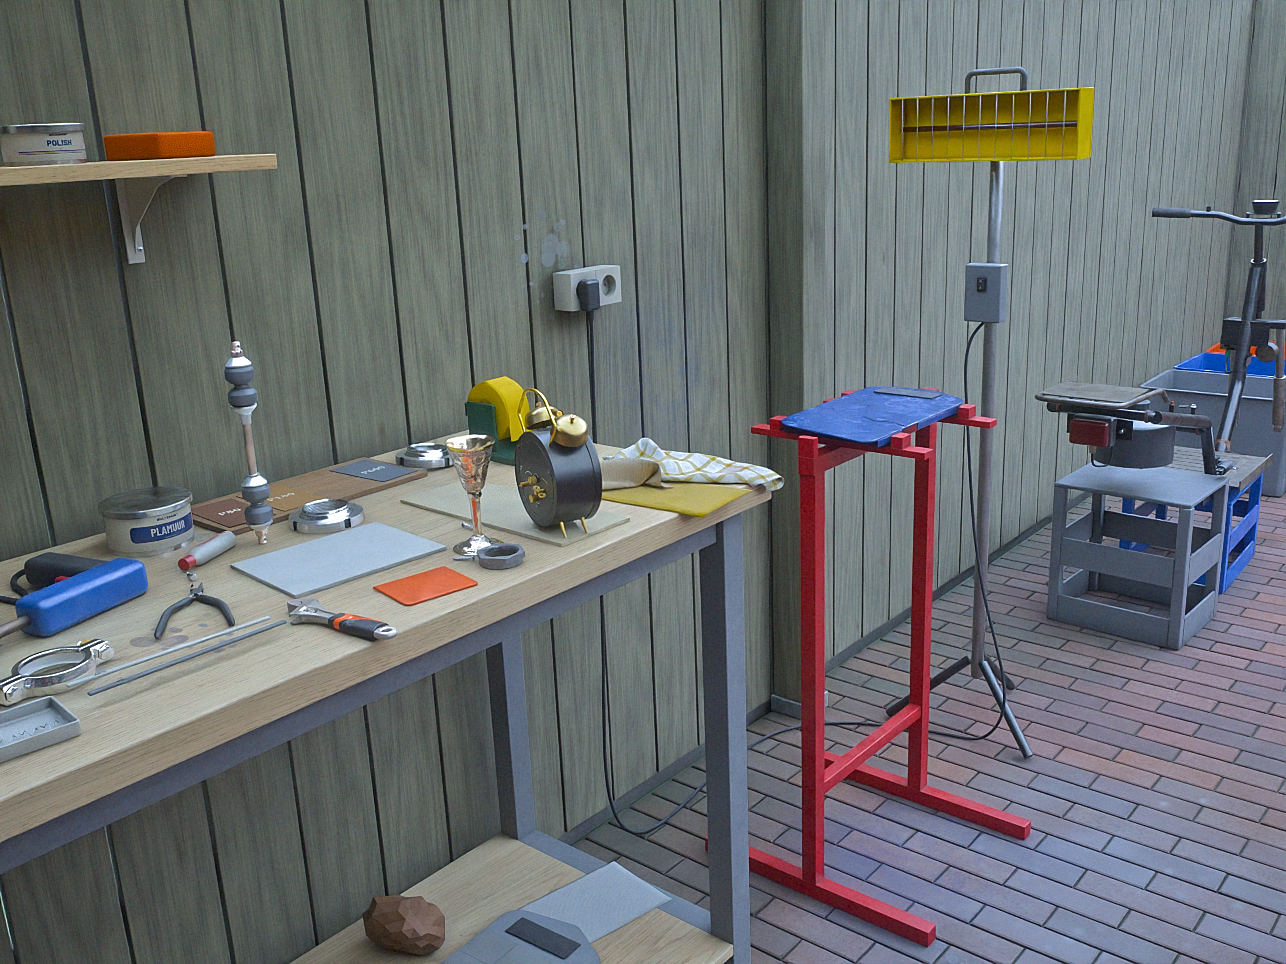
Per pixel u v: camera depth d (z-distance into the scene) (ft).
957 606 11.430
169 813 5.594
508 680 6.772
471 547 4.629
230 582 4.438
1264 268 12.510
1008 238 11.637
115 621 4.118
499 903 6.466
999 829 7.812
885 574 10.728
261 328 5.579
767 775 8.658
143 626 4.064
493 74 6.404
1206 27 15.185
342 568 4.483
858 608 10.445
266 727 3.758
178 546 4.828
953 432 11.358
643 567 5.095
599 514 4.982
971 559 12.110
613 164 7.227
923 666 7.890
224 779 5.789
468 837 7.148
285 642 3.883
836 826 7.972
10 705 3.524
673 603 8.357
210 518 5.109
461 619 4.138
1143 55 13.648
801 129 8.144
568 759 7.742
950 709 9.466
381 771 6.549
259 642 3.892
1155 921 6.901
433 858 6.952
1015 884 7.284
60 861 5.222
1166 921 6.910
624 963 5.959
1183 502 9.996
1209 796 8.121
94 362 5.005
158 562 4.686
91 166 4.320
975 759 8.715
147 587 4.353
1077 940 6.792
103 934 5.430
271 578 4.413
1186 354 16.619
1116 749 8.769
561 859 6.838
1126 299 14.435
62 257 4.841
